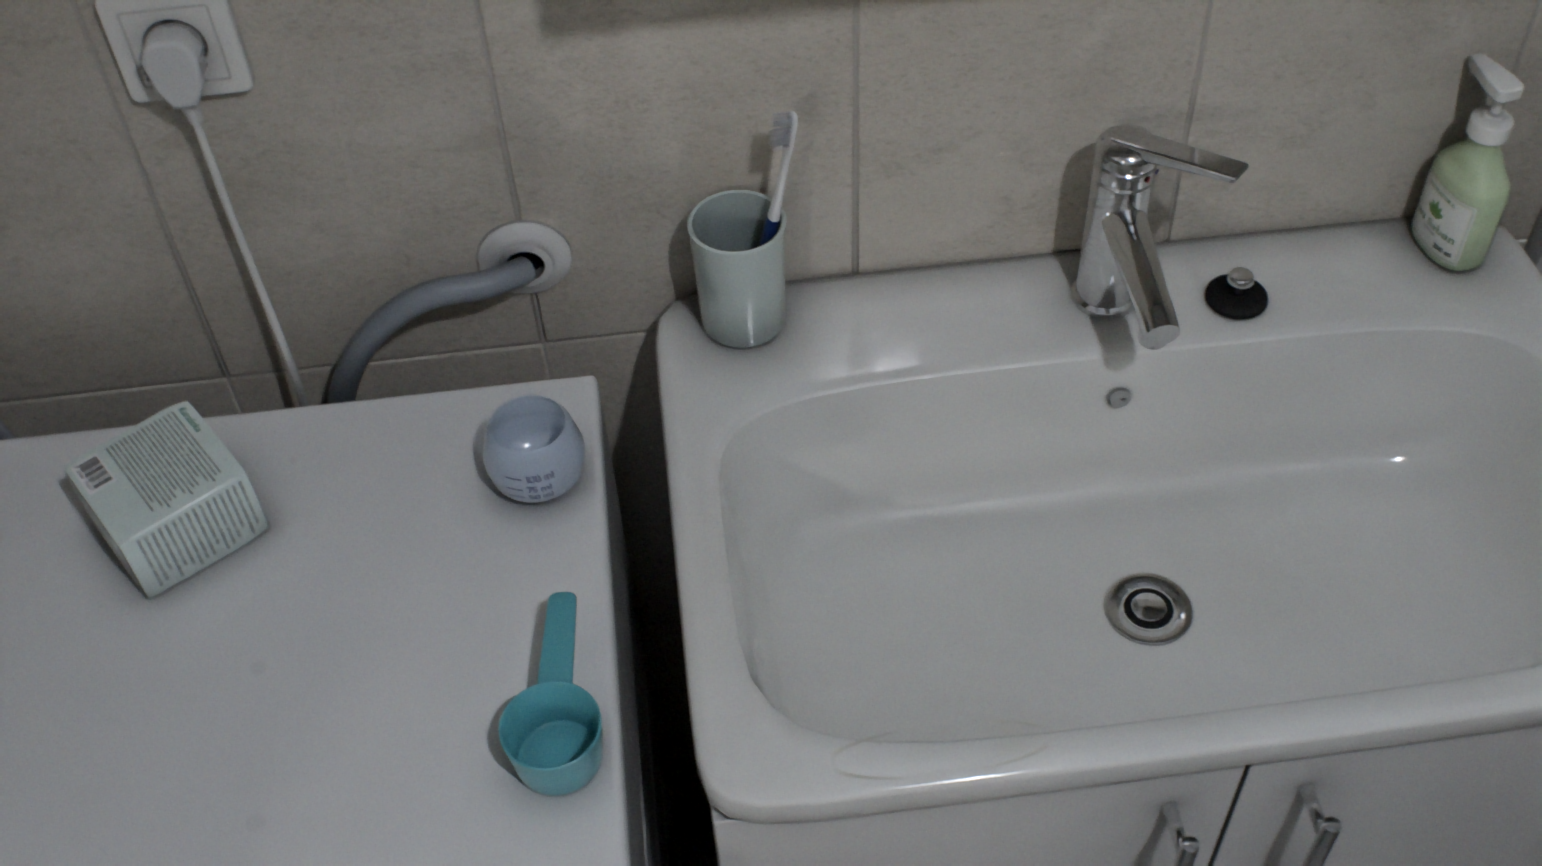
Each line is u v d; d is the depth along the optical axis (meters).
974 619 1.201
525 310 1.247
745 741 0.979
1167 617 1.198
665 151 1.149
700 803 1.860
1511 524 1.204
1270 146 1.216
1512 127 1.159
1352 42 1.151
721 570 1.068
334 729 0.998
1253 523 1.253
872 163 1.181
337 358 1.260
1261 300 1.214
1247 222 1.273
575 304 1.249
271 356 1.249
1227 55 1.146
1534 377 1.187
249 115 1.081
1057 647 1.183
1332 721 0.976
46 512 1.123
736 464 1.162
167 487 1.051
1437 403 1.246
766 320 1.187
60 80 1.042
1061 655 1.178
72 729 1.002
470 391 1.190
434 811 0.958
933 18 1.092
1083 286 1.210
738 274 1.141
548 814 0.955
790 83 1.118
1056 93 1.153
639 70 1.094
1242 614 1.198
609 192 1.170
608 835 0.944
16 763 0.987
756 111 1.133
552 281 1.220
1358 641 1.177
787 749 0.974
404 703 1.009
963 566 1.233
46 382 1.240
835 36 1.094
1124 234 1.129
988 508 1.261
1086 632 1.191
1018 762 0.963
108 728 1.002
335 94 1.078
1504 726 0.989
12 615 1.063
